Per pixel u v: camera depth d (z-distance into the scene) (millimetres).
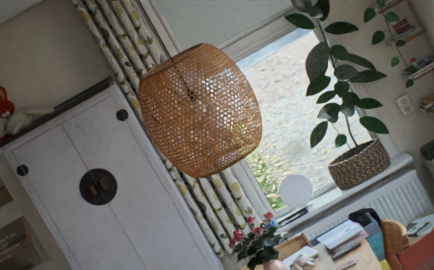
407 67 7136
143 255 7144
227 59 5510
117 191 7075
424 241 3956
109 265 7141
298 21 7241
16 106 7391
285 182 7551
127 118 7011
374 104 7322
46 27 7328
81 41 7354
